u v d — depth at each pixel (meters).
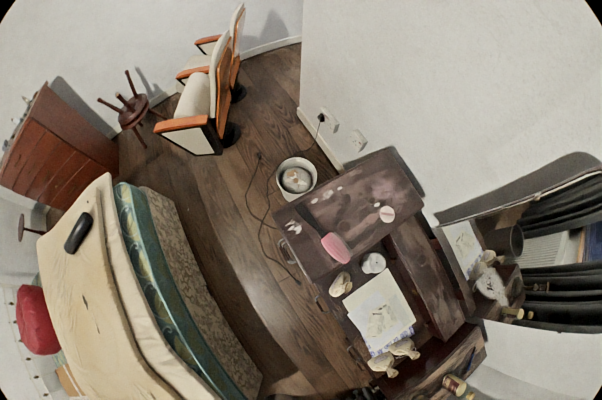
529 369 0.236
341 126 1.023
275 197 1.313
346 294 0.683
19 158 0.347
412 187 0.607
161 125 0.883
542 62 0.105
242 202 1.299
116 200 0.750
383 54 0.500
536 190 0.251
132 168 1.347
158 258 0.776
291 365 1.041
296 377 1.017
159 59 1.134
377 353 0.619
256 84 1.565
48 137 0.521
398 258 0.661
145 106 1.158
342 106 0.904
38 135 0.438
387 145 0.768
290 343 1.083
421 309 0.642
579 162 0.108
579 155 0.104
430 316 0.590
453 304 0.580
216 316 0.990
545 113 0.159
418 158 0.640
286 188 1.136
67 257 0.521
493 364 0.482
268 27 1.427
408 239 0.642
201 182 1.327
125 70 0.908
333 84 0.856
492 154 0.352
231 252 1.217
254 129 1.440
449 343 0.520
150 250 0.744
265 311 1.133
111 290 0.520
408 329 0.643
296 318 1.127
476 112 0.340
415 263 0.621
